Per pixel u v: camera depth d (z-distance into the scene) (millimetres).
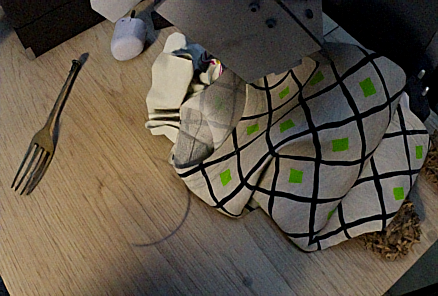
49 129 385
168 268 331
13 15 375
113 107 405
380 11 461
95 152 381
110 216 352
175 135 363
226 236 344
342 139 286
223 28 232
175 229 347
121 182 367
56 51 443
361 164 298
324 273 328
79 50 442
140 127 394
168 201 359
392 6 440
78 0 416
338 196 310
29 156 379
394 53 481
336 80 302
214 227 348
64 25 430
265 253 337
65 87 407
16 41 452
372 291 320
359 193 315
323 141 289
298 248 338
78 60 435
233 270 330
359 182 319
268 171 333
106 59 435
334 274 327
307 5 234
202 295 320
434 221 347
